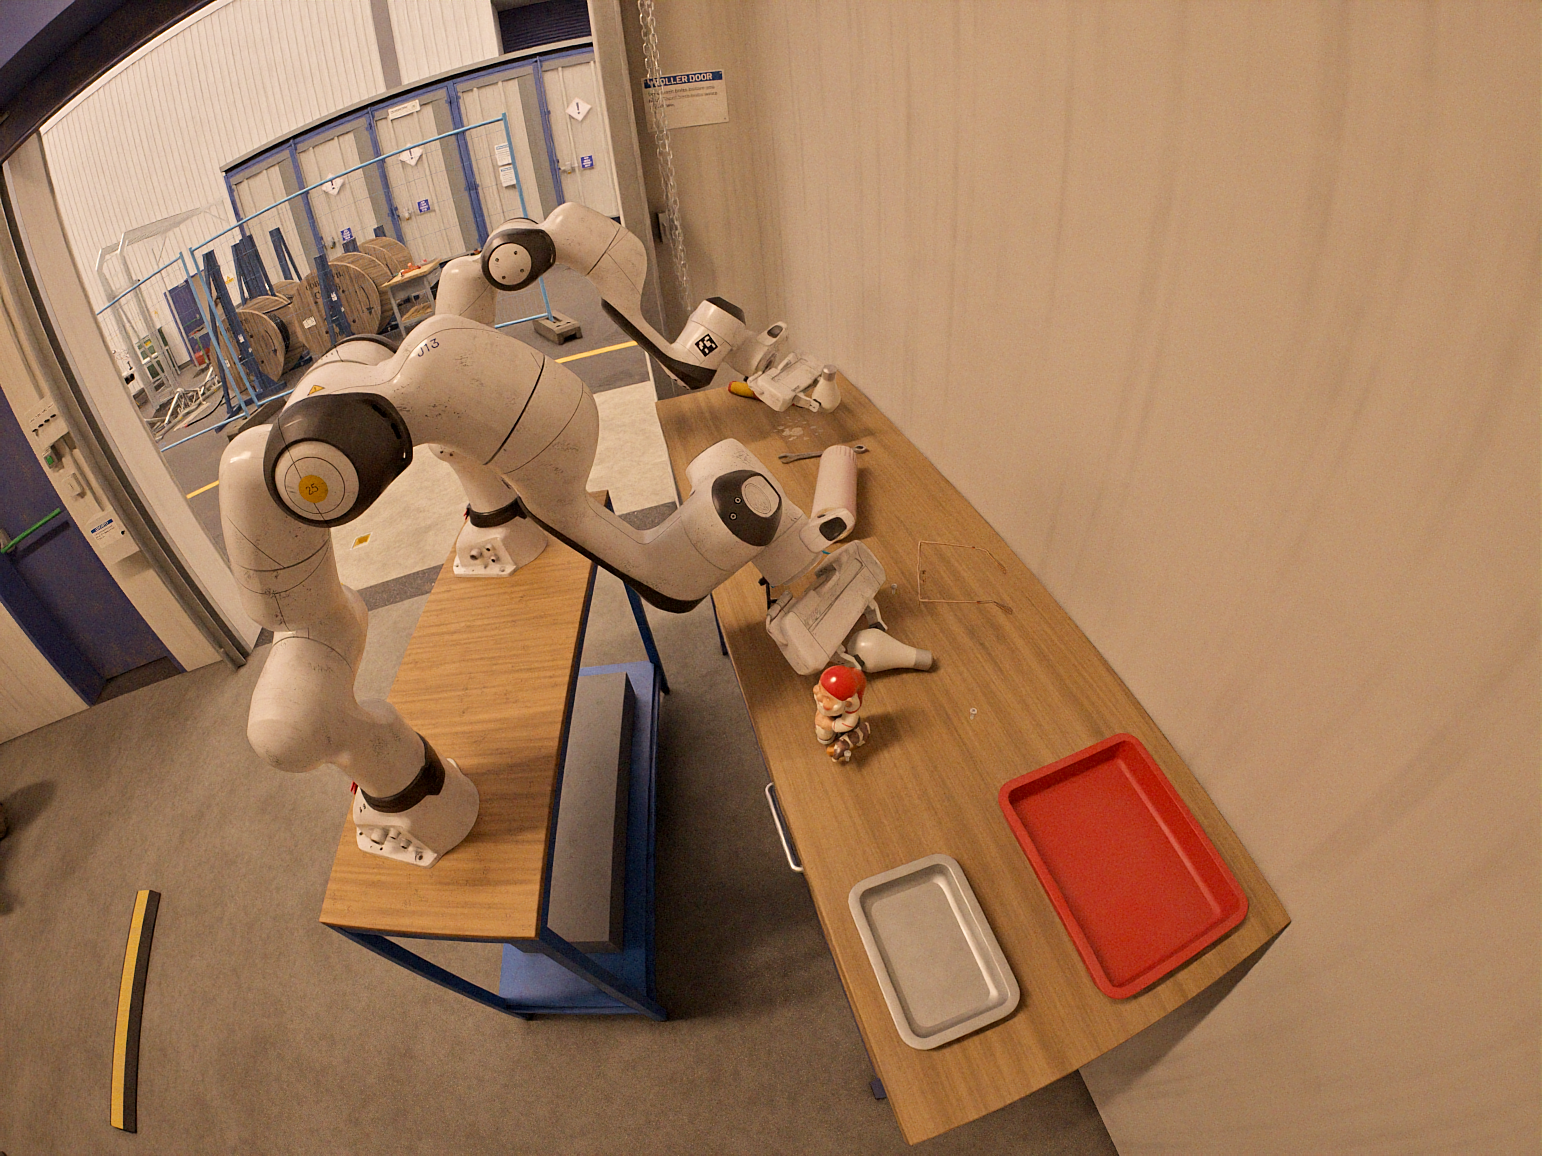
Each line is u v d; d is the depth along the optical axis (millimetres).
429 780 708
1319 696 434
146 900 1229
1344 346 329
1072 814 609
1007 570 909
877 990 502
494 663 1017
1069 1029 448
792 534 700
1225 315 438
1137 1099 790
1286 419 411
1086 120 490
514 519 1163
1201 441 520
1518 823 221
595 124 7372
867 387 1365
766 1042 1148
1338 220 287
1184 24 315
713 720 1816
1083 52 440
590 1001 1100
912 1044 442
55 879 1213
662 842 1533
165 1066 867
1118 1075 856
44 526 1475
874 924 547
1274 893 498
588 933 1124
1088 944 473
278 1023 1074
